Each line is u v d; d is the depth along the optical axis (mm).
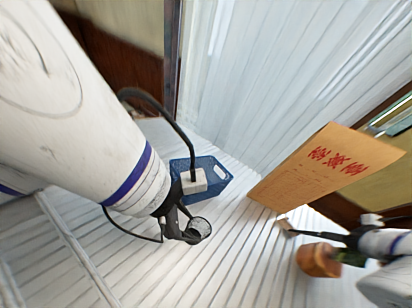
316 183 402
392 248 239
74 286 261
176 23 670
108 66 1385
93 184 78
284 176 433
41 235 308
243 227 473
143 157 90
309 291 378
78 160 64
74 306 244
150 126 774
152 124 797
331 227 598
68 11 1151
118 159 76
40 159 59
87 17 1244
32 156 57
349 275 451
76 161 64
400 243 231
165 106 1046
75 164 65
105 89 66
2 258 257
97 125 62
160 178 111
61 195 372
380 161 302
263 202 564
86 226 337
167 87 937
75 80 52
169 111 1038
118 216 382
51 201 360
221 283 339
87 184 77
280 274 389
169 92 963
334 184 381
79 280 277
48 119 50
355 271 469
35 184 127
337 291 403
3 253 271
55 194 370
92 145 64
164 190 123
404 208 741
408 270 189
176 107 1153
